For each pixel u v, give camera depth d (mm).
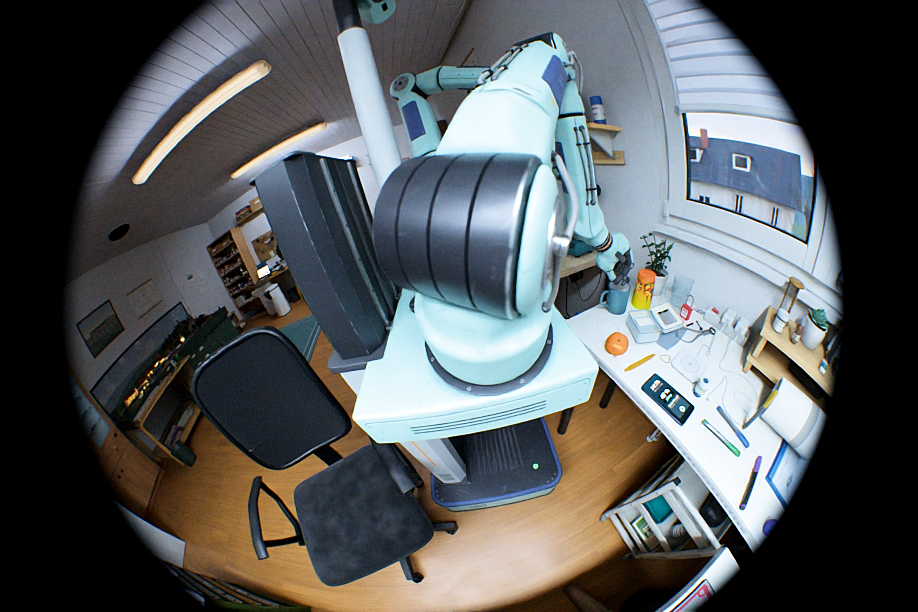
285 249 257
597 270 1074
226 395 442
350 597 375
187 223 2154
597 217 408
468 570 520
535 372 241
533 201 101
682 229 508
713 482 141
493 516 738
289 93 1109
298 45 602
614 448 823
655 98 345
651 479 510
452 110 1970
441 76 412
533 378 239
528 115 128
